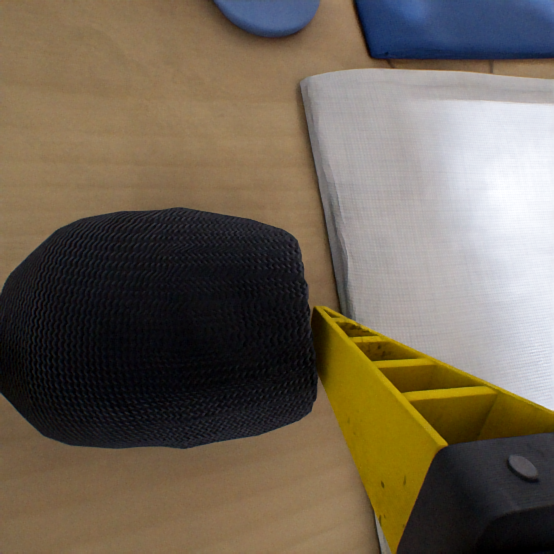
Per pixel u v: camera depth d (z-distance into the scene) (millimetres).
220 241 105
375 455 83
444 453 63
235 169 162
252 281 97
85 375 84
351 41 198
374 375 85
